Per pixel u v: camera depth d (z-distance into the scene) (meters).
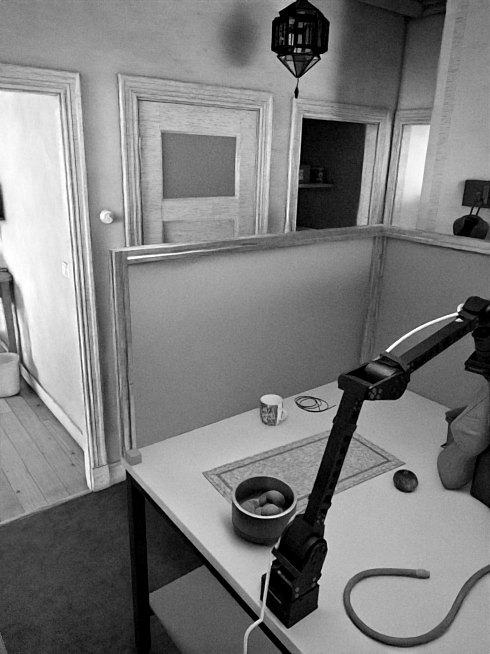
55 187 2.802
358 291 2.182
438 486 1.552
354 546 1.303
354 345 2.272
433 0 3.144
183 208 2.702
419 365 1.145
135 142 2.426
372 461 1.662
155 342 1.624
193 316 1.687
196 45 2.493
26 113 2.970
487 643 1.053
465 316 1.240
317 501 1.066
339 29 3.009
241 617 1.820
